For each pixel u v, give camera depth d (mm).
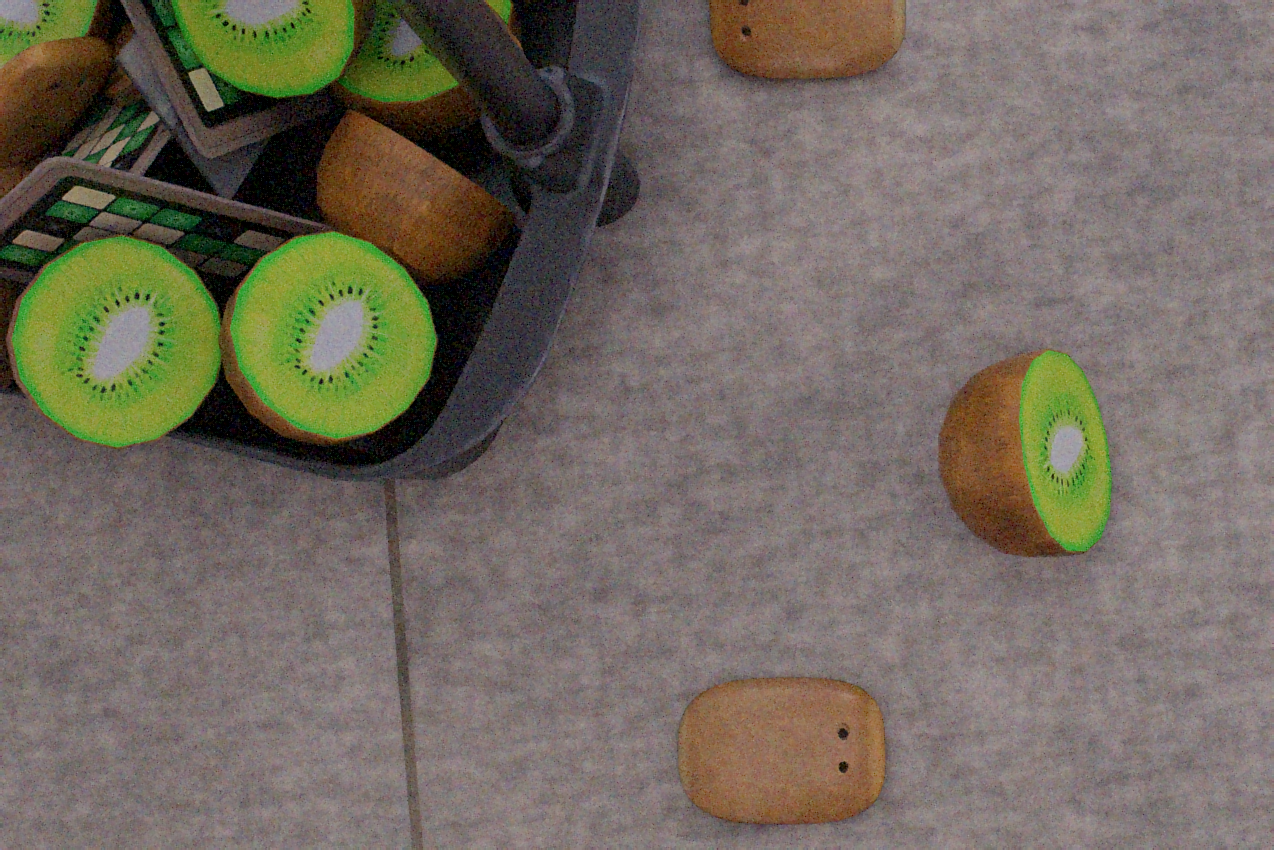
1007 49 634
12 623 613
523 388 562
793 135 632
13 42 606
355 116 586
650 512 612
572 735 600
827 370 618
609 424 617
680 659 603
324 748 602
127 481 619
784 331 620
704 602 606
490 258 626
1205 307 617
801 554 608
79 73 589
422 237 580
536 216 572
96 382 555
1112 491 608
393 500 616
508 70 509
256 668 607
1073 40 634
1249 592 600
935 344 618
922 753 596
